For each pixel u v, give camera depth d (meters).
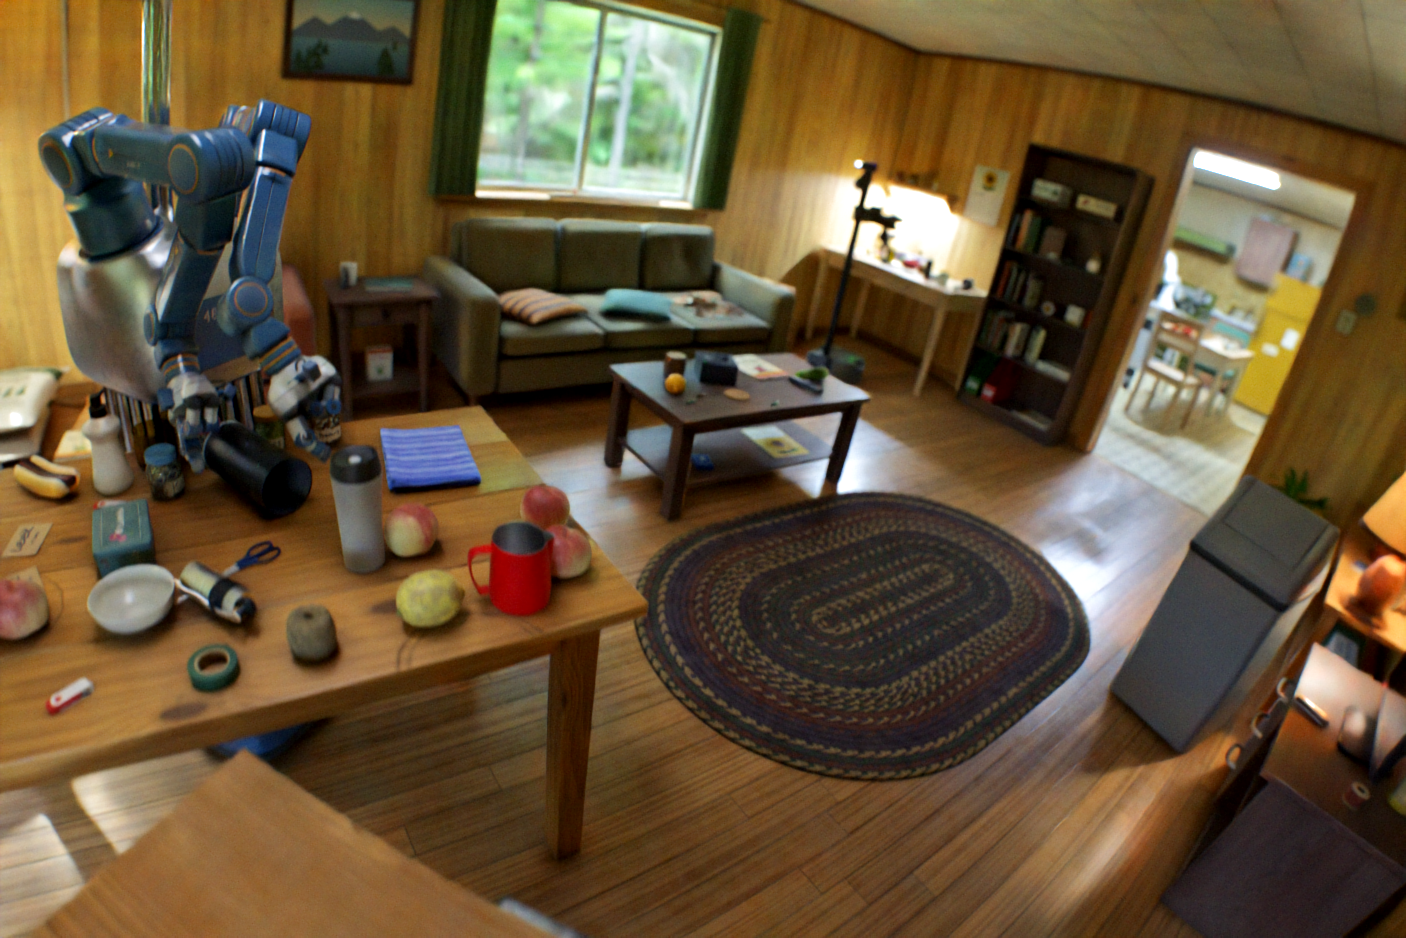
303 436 0.861
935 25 3.674
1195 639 1.806
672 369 2.700
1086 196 3.866
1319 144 2.748
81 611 0.715
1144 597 2.689
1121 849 1.509
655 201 3.957
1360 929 1.036
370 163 2.949
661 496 2.765
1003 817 1.585
